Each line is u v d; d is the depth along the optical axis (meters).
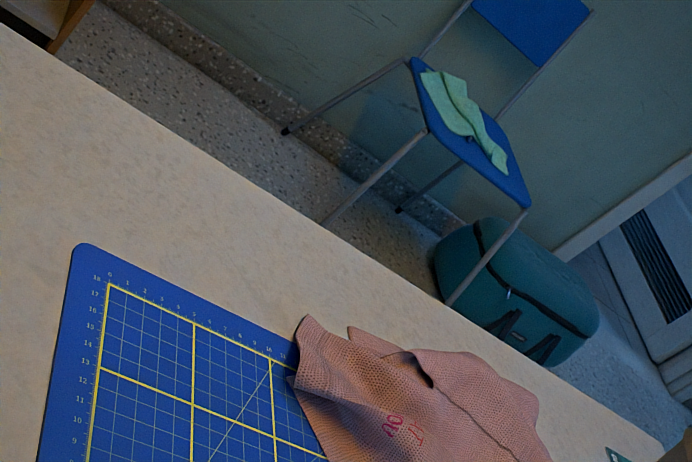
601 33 2.300
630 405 3.034
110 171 0.463
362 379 0.498
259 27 2.212
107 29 2.061
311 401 0.457
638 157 2.599
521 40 2.202
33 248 0.388
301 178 2.305
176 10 2.162
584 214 2.740
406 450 0.447
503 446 0.549
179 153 0.523
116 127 0.493
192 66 2.255
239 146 2.170
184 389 0.398
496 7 2.138
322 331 0.507
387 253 2.397
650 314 3.638
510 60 2.335
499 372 0.654
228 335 0.445
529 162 2.580
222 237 0.501
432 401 0.511
